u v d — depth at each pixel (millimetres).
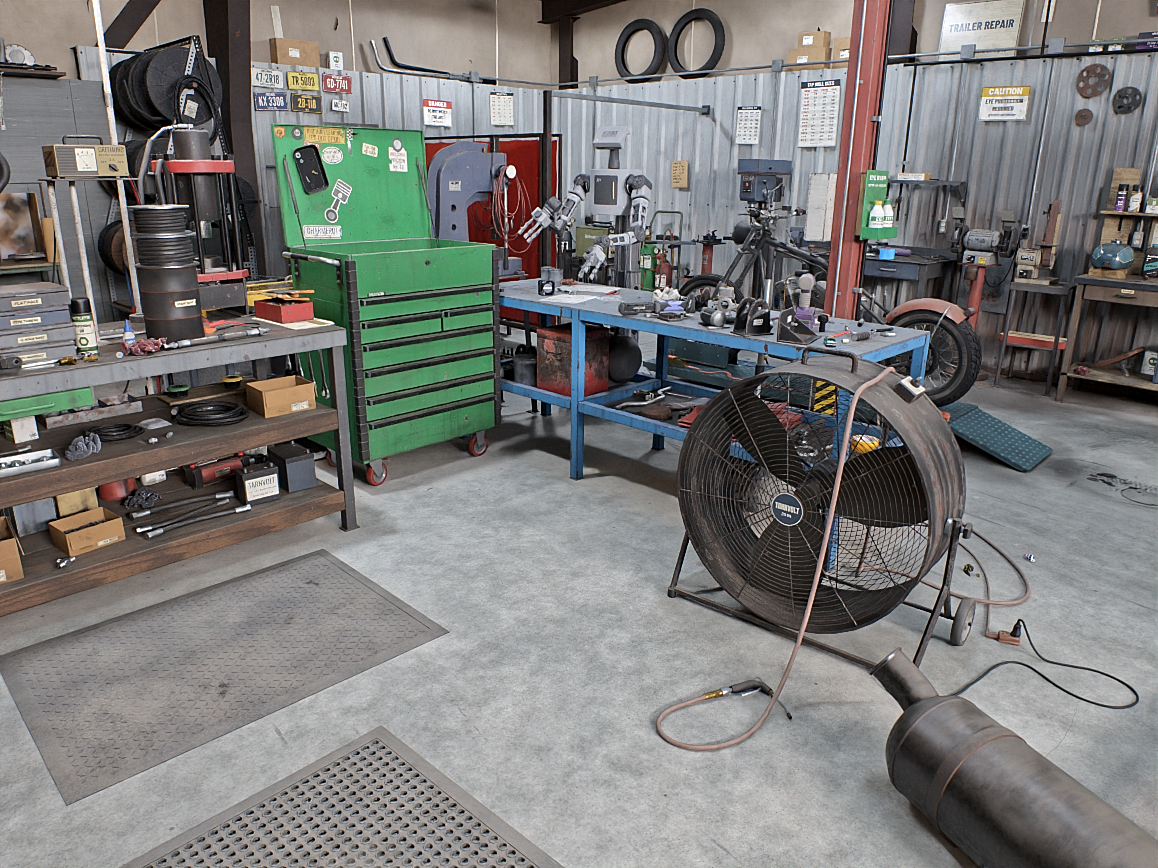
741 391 2743
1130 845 1524
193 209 3278
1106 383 6040
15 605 2640
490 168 4791
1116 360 5574
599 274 9415
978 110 6222
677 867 1838
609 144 4787
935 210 6627
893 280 7020
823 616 2611
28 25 5770
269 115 7074
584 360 4000
